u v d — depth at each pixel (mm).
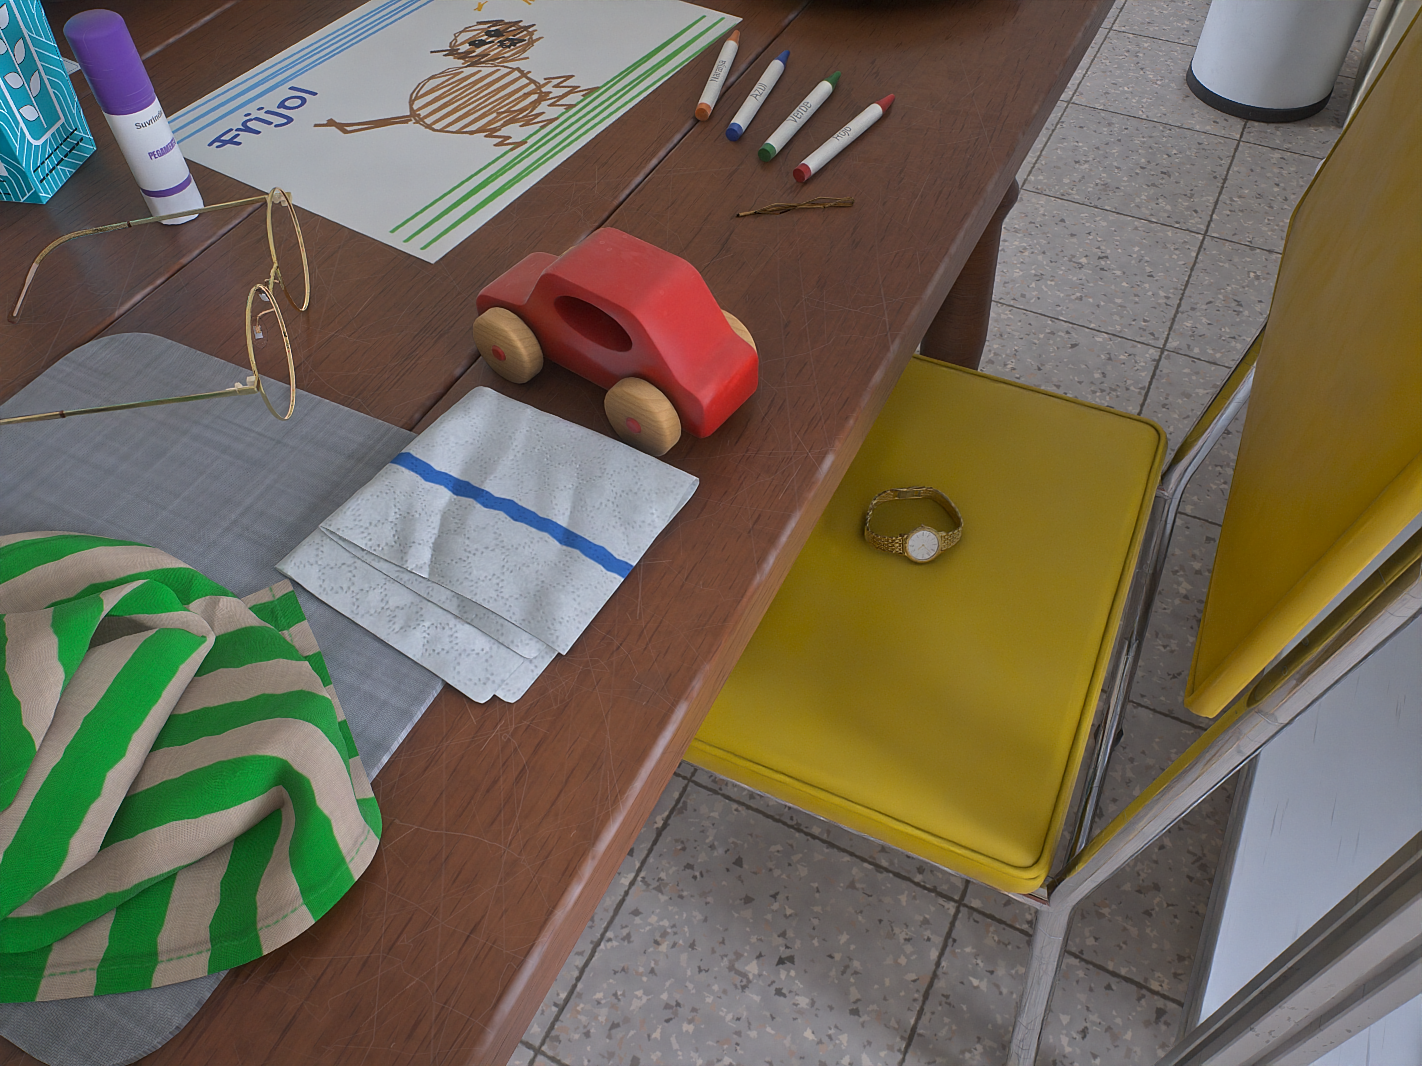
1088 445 840
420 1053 302
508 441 437
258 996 312
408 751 360
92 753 327
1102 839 595
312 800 319
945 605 744
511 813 346
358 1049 303
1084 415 863
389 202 555
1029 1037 813
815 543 785
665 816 1145
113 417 456
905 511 801
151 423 454
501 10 682
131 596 370
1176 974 1035
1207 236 1747
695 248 527
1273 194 1814
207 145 591
